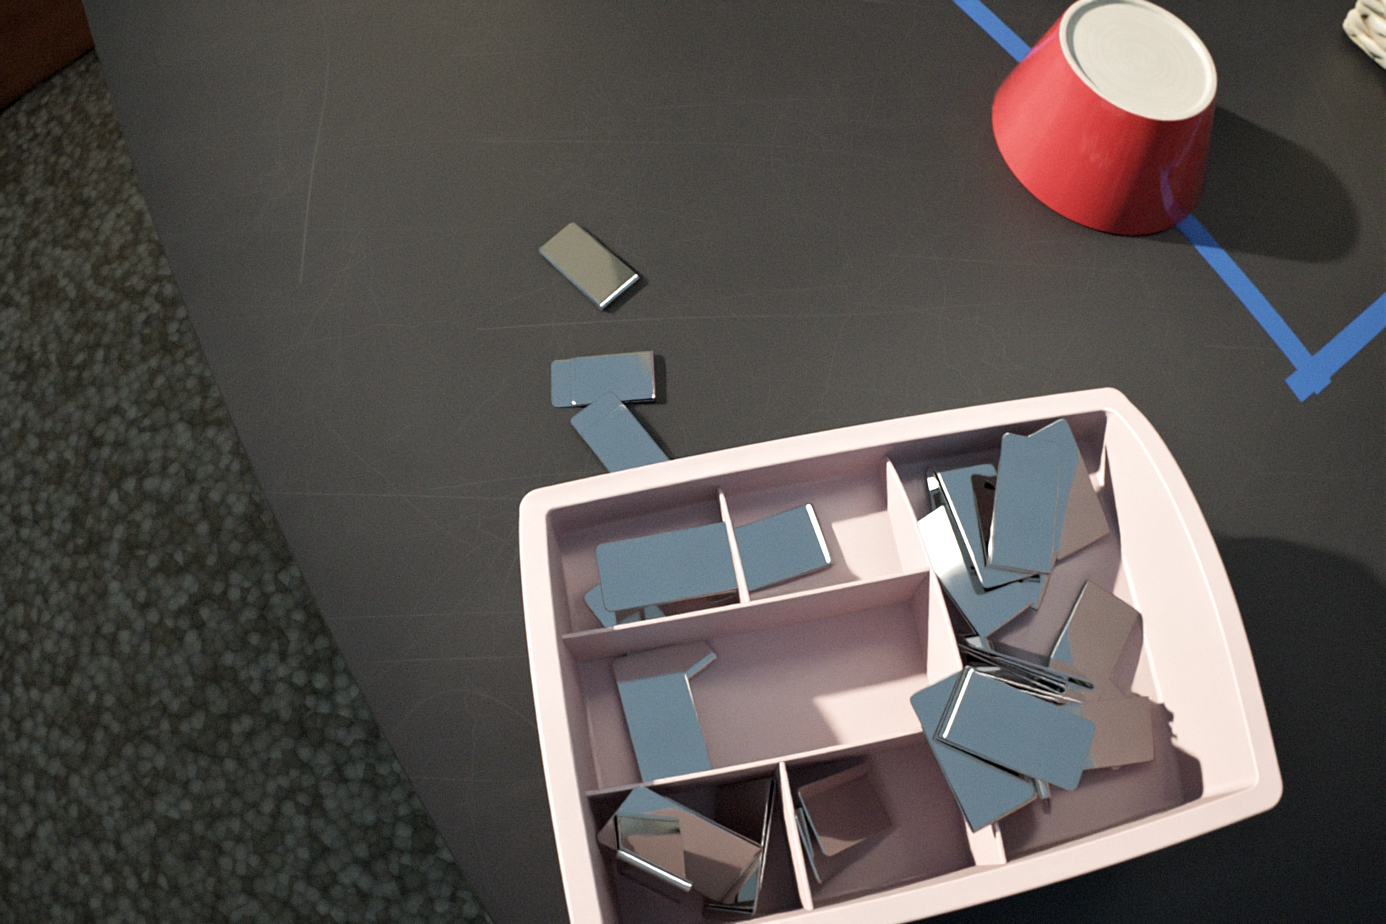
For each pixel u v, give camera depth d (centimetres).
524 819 46.4
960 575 40.3
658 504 42.3
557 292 56.4
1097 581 41.6
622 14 64.0
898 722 39.8
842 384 54.2
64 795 123.2
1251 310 55.6
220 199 59.5
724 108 60.9
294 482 52.6
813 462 41.6
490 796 46.8
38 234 157.9
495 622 49.9
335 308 56.4
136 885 119.0
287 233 58.4
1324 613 49.0
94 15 66.9
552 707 34.0
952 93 61.3
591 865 31.8
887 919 30.9
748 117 60.6
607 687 40.5
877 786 38.2
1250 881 44.1
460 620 49.9
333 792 124.6
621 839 34.4
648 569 39.8
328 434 53.6
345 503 52.2
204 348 55.7
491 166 59.6
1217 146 60.1
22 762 124.7
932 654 39.1
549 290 56.5
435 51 63.3
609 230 57.8
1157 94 52.1
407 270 57.2
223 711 128.3
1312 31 64.5
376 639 49.6
